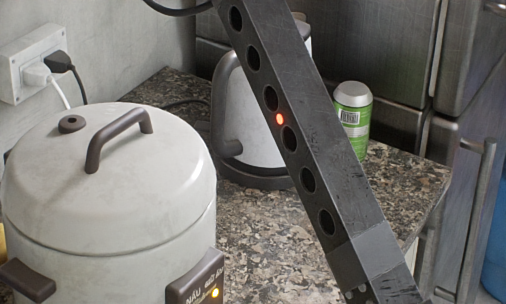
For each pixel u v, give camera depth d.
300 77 0.542
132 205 0.921
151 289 0.953
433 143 1.441
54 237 0.913
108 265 0.920
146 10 1.551
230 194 1.322
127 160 0.968
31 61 1.263
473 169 1.631
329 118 0.541
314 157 0.526
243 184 1.336
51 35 1.288
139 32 1.550
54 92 1.384
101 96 1.500
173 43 1.662
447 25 1.344
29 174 0.957
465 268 1.550
